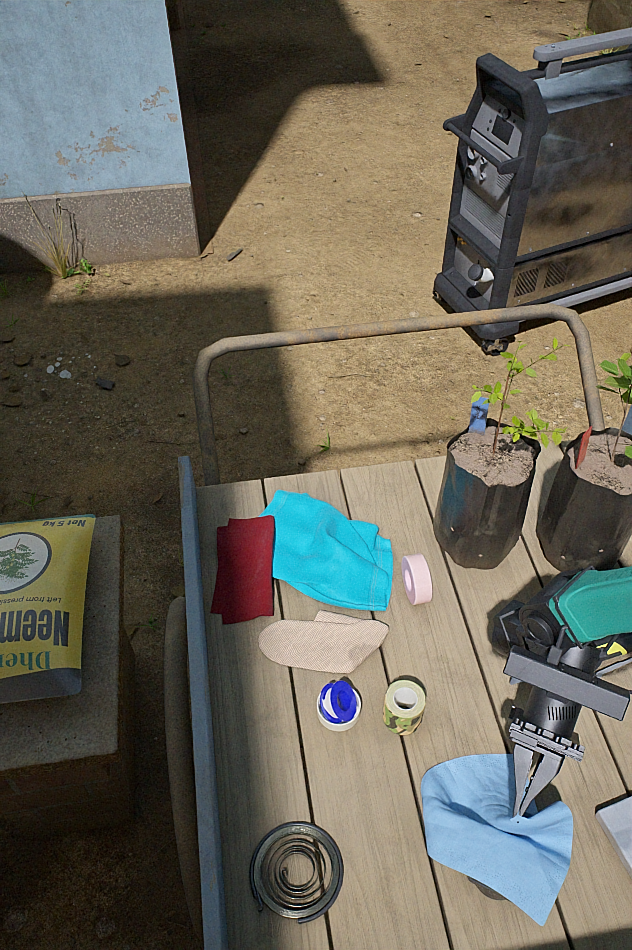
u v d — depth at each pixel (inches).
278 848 34.94
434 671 40.85
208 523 47.46
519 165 84.32
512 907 33.50
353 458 91.81
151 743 69.10
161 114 103.77
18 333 107.86
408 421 95.90
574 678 31.05
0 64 96.19
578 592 30.88
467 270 103.43
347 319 109.42
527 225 90.96
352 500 48.60
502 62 83.20
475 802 36.00
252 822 35.88
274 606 43.54
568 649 33.58
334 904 33.60
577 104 83.95
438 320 52.29
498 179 90.76
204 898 31.12
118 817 63.07
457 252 104.28
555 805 33.46
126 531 84.90
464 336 106.64
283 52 173.40
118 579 58.00
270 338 51.13
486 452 40.70
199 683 37.28
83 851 63.24
